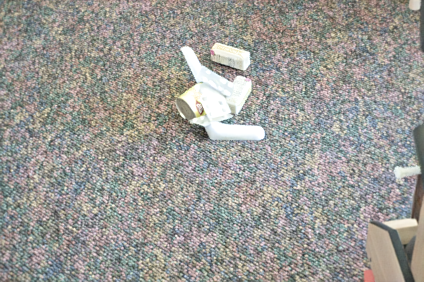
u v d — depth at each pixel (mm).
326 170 1743
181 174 1770
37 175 1805
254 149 1806
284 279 1553
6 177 1808
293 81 1958
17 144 1881
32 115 1949
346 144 1793
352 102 1888
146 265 1603
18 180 1799
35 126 1920
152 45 2105
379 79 1937
